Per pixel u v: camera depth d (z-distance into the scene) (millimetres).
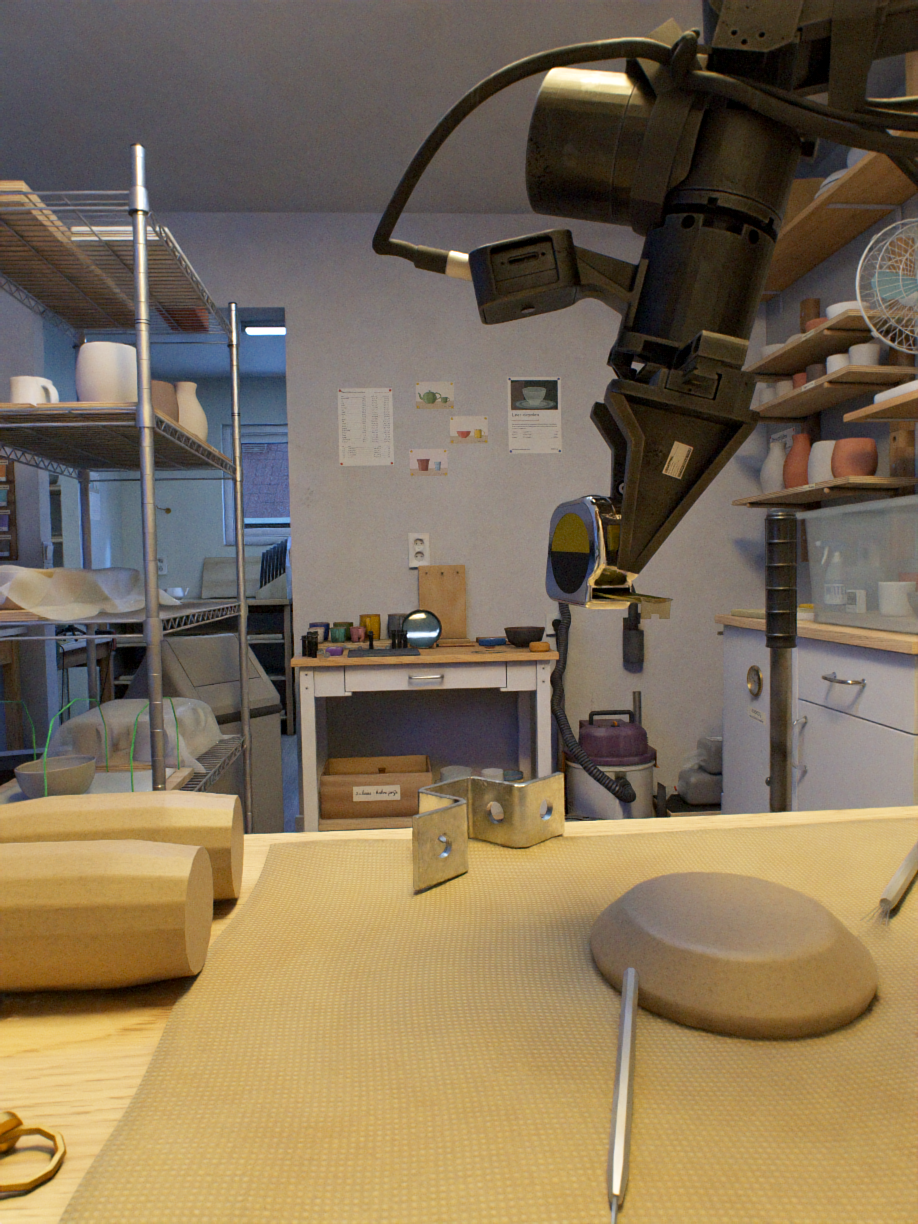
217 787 2463
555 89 364
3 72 2235
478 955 377
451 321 3240
